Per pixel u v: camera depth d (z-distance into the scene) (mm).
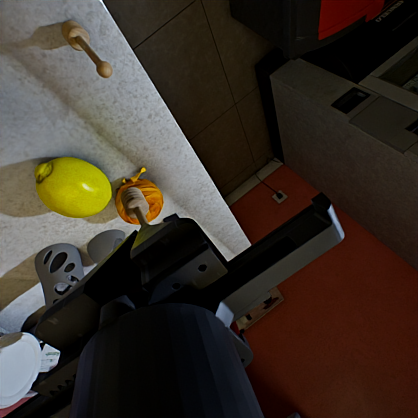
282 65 1421
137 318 86
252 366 1650
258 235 2008
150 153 424
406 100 1084
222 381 72
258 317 1729
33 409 114
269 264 108
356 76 1225
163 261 105
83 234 463
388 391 1388
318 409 1454
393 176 1140
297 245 100
